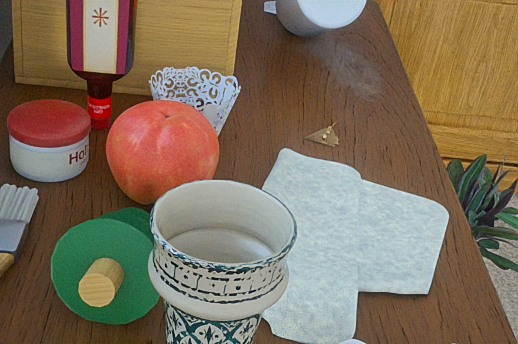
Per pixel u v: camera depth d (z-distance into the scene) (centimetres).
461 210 68.6
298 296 55.6
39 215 61.0
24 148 63.2
